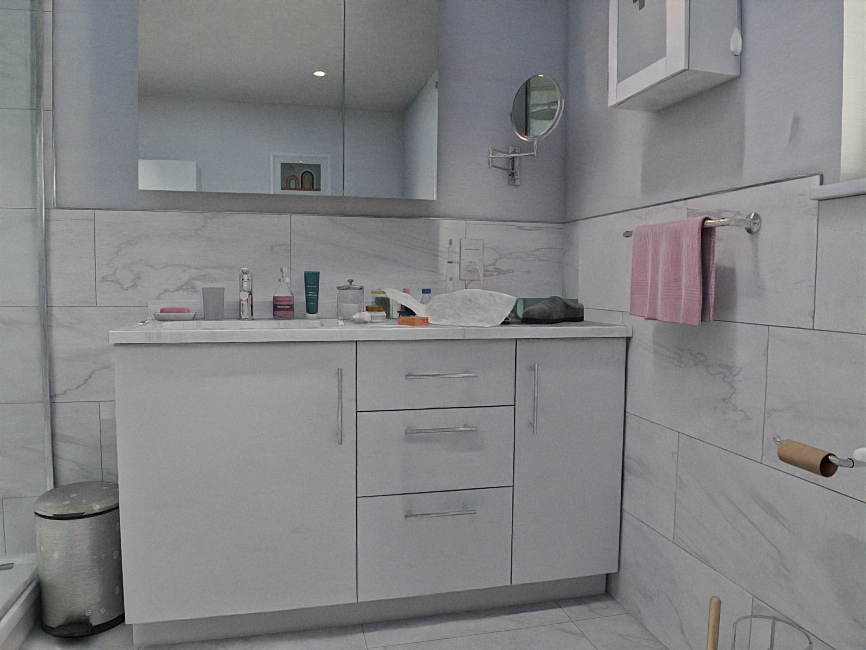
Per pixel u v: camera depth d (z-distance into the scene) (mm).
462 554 1785
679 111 1630
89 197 1925
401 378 1707
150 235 1967
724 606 1454
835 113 1157
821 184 1189
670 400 1668
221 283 2029
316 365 1650
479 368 1758
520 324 1866
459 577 1788
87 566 1680
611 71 1672
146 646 1652
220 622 1699
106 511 1709
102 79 1910
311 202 2090
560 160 2291
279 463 1644
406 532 1741
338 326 1729
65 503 1674
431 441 1740
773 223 1305
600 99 2037
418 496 1742
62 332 1924
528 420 1805
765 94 1332
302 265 2087
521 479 1813
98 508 1691
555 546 1855
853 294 1117
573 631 1760
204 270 2014
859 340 1105
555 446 1831
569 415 1835
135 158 1950
